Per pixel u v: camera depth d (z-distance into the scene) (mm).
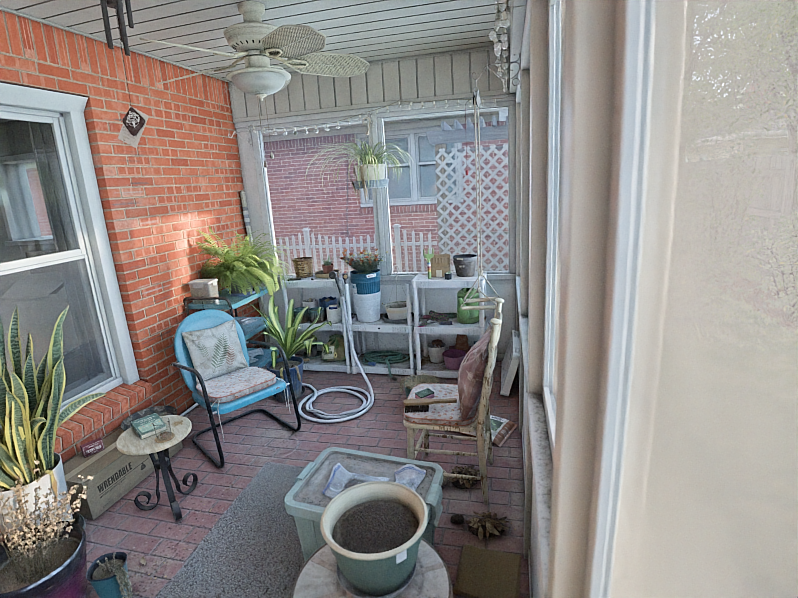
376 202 4024
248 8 2359
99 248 2807
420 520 1317
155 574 1973
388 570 1228
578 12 548
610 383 611
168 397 3311
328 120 3929
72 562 1680
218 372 3052
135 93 2989
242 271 3478
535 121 1492
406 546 1208
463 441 2895
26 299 2462
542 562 969
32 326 2460
